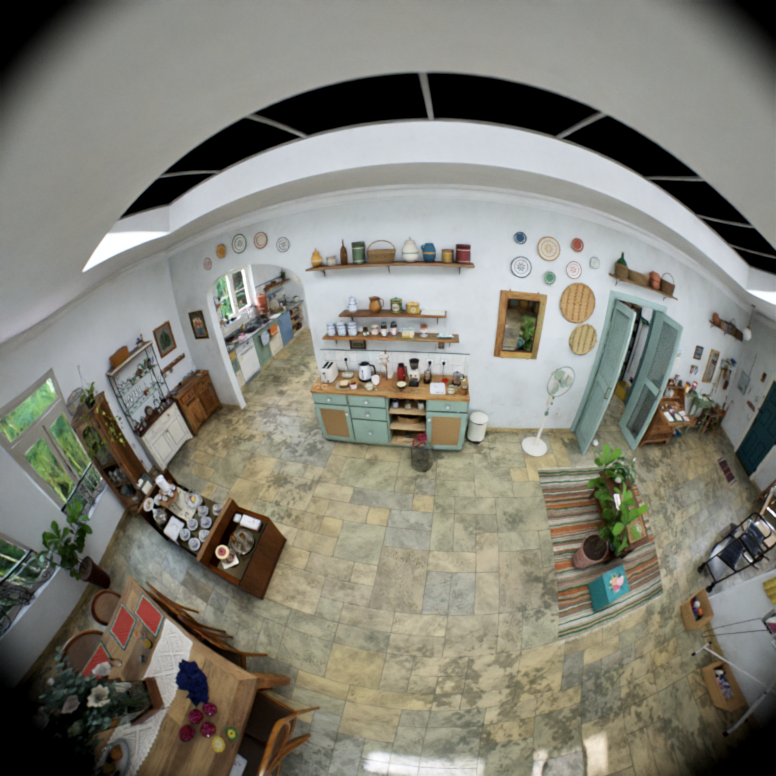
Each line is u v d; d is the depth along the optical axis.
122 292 2.106
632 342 4.160
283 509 2.730
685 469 2.331
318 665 1.180
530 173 1.265
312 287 3.041
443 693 0.922
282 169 1.382
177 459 3.203
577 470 2.972
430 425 3.251
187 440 3.603
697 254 1.171
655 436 2.880
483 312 2.924
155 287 2.831
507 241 2.459
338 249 2.762
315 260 2.687
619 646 0.707
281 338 6.247
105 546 1.164
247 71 0.141
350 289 3.003
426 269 2.768
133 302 2.403
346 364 3.506
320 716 0.577
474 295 2.839
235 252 2.841
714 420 2.565
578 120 0.611
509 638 1.378
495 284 2.733
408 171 1.596
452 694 0.897
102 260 0.857
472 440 3.605
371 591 1.960
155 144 0.210
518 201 2.170
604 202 1.408
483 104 0.796
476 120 1.048
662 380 2.435
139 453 2.622
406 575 2.108
